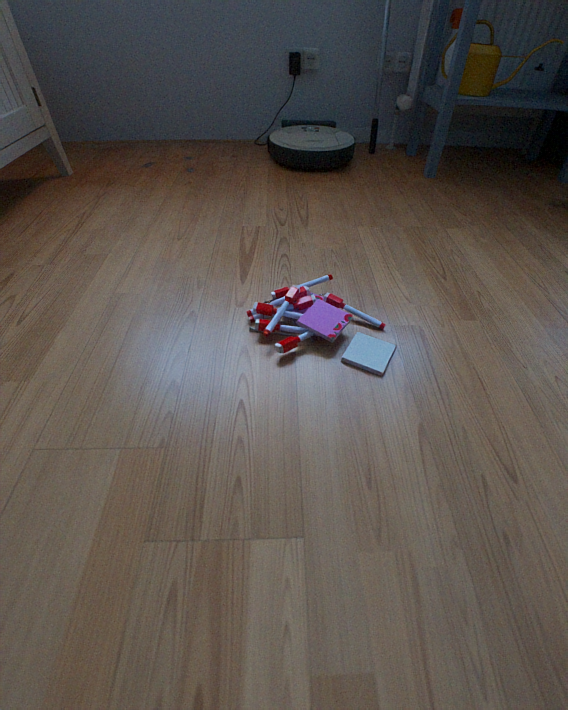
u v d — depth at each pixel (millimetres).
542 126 1367
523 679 331
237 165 1314
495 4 1133
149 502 450
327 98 1432
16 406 547
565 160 1373
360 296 760
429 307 739
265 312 671
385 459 497
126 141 1503
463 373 612
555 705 316
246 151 1433
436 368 619
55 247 884
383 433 527
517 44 1214
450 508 450
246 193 1131
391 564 405
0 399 555
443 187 1209
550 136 1446
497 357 641
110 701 317
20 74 974
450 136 1541
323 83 1394
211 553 410
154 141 1507
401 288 784
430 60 1207
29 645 344
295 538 423
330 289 775
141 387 578
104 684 325
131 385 581
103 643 348
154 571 395
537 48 1024
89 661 337
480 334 683
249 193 1132
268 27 1259
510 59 1248
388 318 711
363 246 909
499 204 1124
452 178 1274
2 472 471
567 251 923
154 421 534
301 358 630
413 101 1344
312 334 643
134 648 346
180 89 1390
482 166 1383
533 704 318
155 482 468
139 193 1123
